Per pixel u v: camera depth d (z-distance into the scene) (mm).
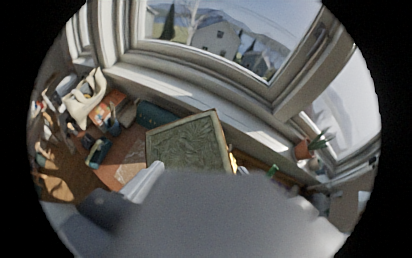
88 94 309
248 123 356
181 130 137
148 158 135
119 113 408
